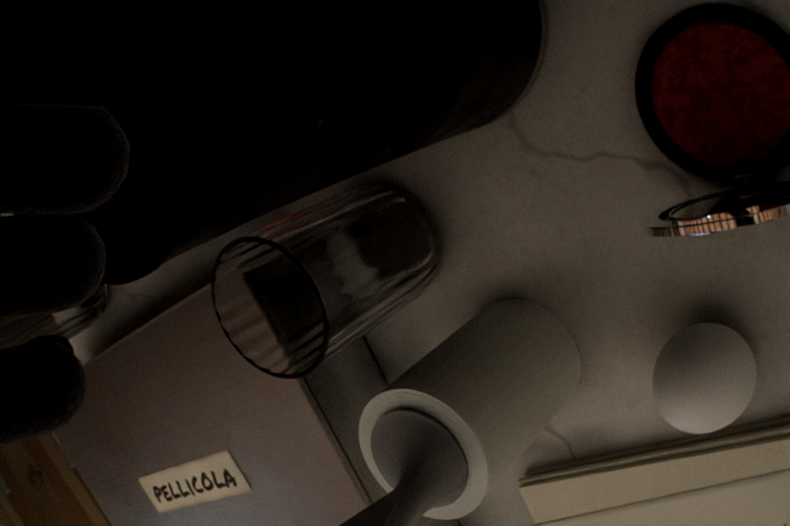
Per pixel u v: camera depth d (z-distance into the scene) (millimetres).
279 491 454
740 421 337
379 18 192
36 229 97
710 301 312
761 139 255
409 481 297
